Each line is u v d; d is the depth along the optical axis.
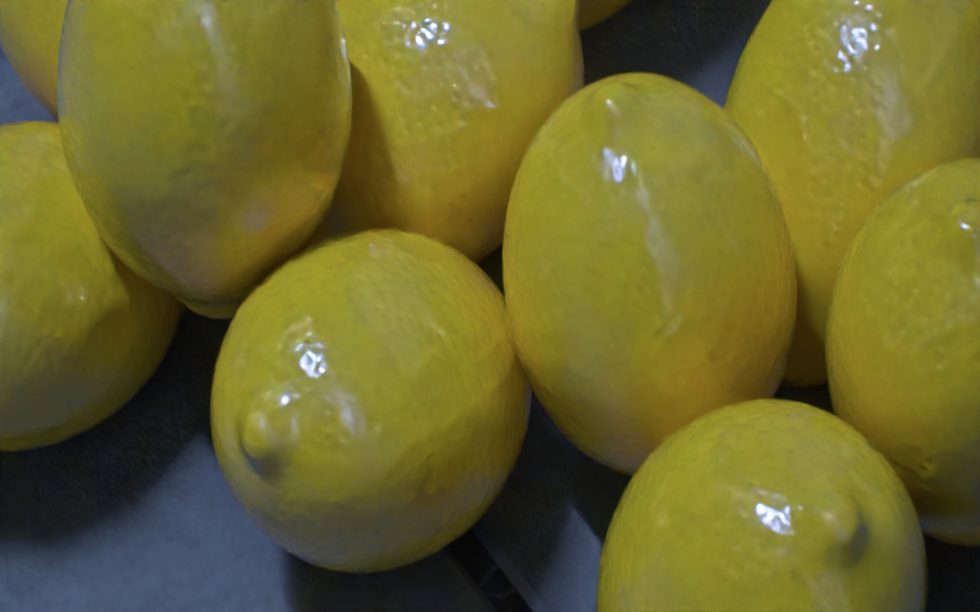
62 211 0.443
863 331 0.408
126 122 0.411
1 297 0.434
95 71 0.412
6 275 0.434
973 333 0.394
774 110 0.449
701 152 0.413
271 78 0.411
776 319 0.426
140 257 0.431
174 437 0.480
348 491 0.412
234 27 0.407
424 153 0.452
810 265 0.449
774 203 0.427
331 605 0.459
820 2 0.449
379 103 0.452
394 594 0.459
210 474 0.475
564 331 0.419
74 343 0.443
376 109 0.452
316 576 0.462
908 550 0.382
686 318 0.413
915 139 0.441
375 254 0.428
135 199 0.419
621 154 0.410
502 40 0.451
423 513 0.422
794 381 0.468
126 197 0.420
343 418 0.409
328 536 0.419
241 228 0.423
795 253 0.450
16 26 0.476
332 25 0.424
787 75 0.448
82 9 0.415
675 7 0.532
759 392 0.432
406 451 0.414
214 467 0.476
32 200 0.440
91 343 0.446
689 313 0.413
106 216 0.427
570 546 0.463
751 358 0.424
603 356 0.417
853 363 0.412
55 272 0.439
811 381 0.468
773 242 0.423
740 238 0.415
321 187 0.431
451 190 0.455
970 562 0.457
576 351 0.419
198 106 0.408
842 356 0.416
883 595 0.376
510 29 0.452
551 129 0.422
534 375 0.433
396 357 0.414
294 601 0.459
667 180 0.409
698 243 0.411
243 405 0.414
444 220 0.459
